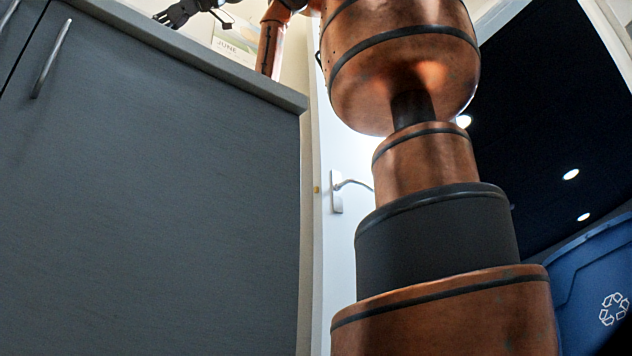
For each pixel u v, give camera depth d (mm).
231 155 712
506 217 601
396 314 495
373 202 1361
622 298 959
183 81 766
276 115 828
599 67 2840
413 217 633
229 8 1930
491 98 3153
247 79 820
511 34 2736
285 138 800
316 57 1212
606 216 4732
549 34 2695
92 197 545
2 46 619
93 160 583
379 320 508
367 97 967
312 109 1565
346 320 561
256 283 570
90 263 481
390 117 1005
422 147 763
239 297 542
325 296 1026
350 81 956
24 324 385
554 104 3154
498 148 3579
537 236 5061
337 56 1000
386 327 491
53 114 596
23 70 614
